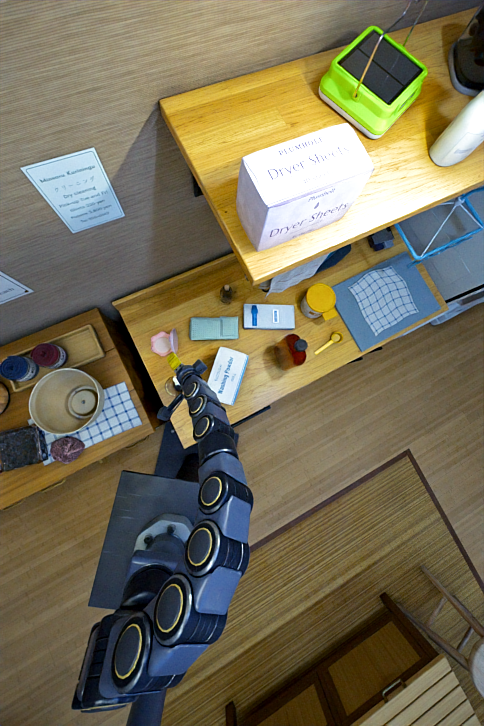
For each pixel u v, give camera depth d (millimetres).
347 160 295
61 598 1435
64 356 740
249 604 1527
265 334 894
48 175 403
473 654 1219
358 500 1680
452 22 463
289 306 890
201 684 1444
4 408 721
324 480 1676
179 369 598
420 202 399
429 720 1149
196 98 385
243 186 304
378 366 1829
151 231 622
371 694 1199
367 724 1122
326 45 419
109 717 1379
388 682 1211
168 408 577
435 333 1914
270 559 1574
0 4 248
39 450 700
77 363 747
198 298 888
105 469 1552
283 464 1664
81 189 448
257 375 870
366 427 1756
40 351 698
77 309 780
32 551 1453
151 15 300
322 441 1711
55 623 1415
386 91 372
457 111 434
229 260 889
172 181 520
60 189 431
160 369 840
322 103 408
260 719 1306
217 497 310
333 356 908
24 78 299
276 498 1629
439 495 1740
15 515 1470
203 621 259
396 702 1146
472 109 346
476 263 870
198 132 377
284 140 390
